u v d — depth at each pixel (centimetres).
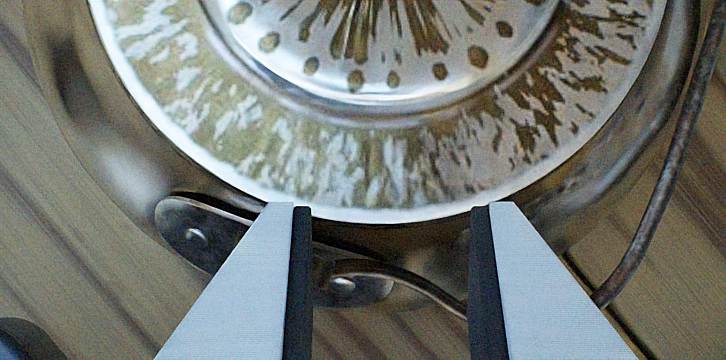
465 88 25.0
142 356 33.4
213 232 27.2
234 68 25.1
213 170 25.1
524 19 25.0
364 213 25.2
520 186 25.4
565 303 16.7
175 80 25.1
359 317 33.6
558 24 25.4
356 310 28.5
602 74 25.5
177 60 25.1
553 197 27.4
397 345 33.7
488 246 17.9
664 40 27.7
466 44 24.9
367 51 24.8
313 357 33.6
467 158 25.3
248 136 25.1
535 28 25.1
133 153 27.2
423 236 26.8
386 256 27.3
